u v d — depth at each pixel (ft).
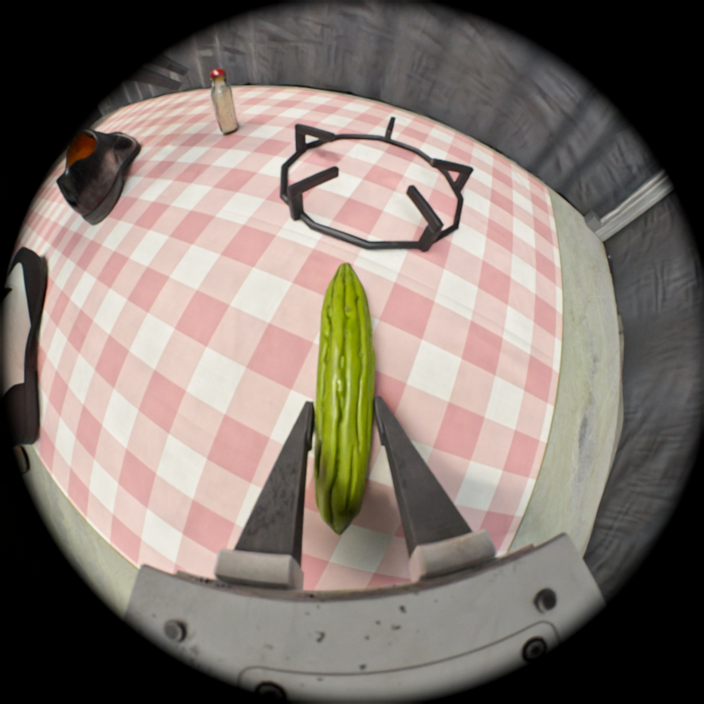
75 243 0.531
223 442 0.488
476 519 0.512
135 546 0.359
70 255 0.516
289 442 0.368
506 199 0.834
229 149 0.715
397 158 0.792
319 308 0.593
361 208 0.691
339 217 0.671
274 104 0.849
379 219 0.688
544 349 0.664
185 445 0.470
